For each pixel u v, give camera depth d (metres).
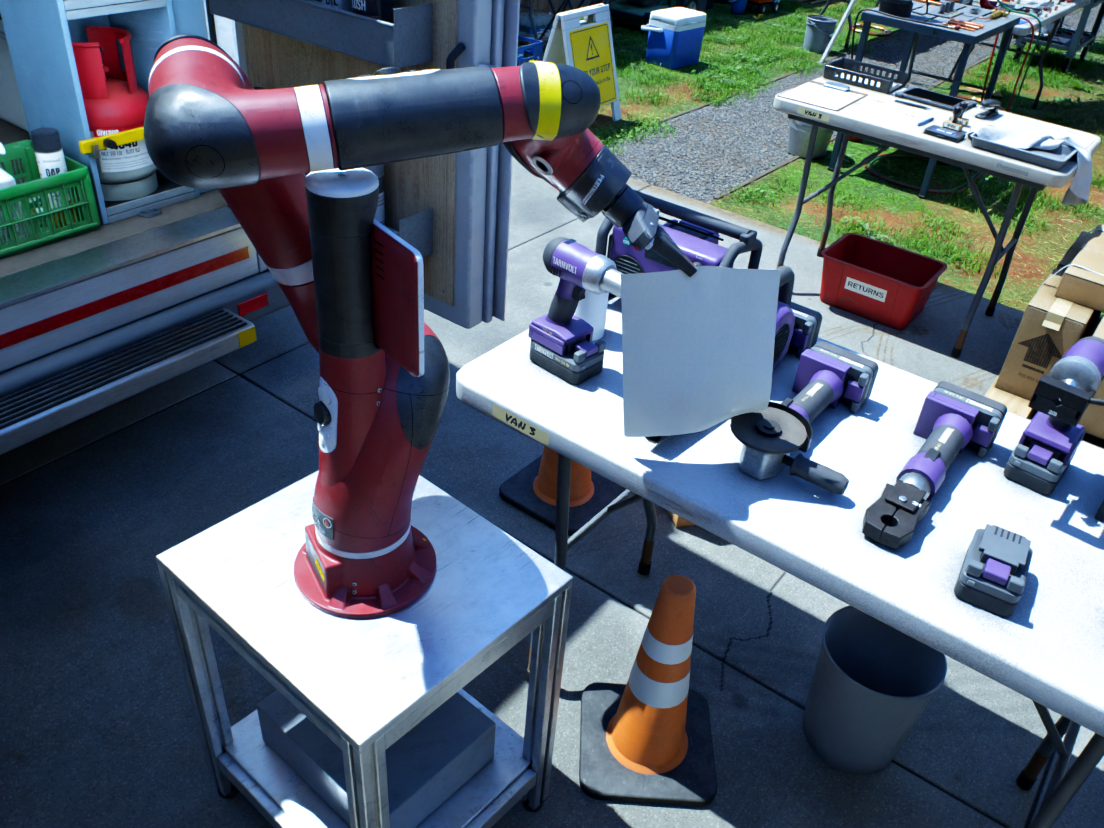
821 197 4.547
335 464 1.207
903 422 1.574
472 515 1.496
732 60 6.643
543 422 1.490
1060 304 2.753
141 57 2.497
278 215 1.167
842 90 3.358
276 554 1.387
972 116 3.245
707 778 1.790
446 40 1.783
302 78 2.082
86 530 2.237
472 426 2.723
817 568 1.270
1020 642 1.173
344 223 1.025
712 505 1.351
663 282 1.258
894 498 1.328
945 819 1.779
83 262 2.252
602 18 4.996
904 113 3.193
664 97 5.727
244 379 2.830
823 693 1.799
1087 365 1.301
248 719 1.680
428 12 1.764
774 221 4.236
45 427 2.076
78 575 2.114
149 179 2.557
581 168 1.161
